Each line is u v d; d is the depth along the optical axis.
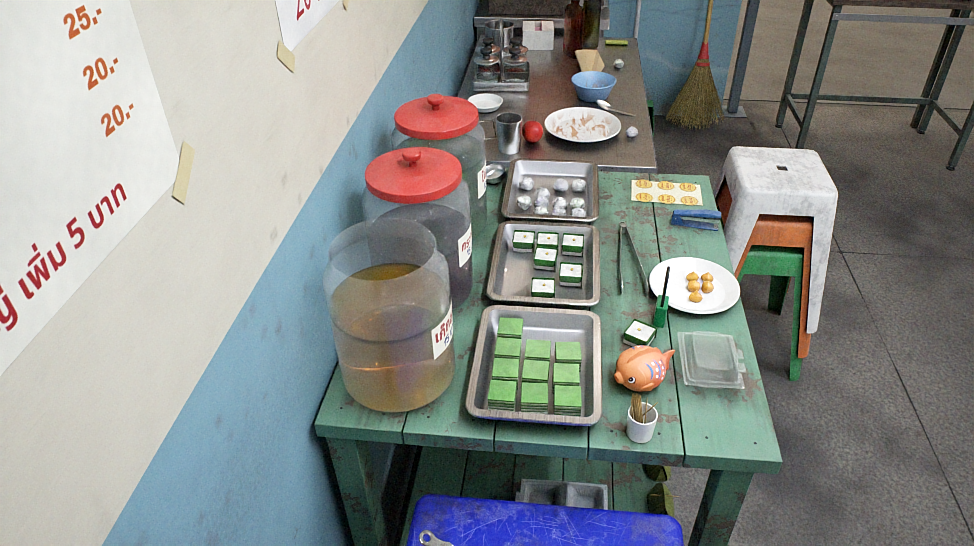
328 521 1.243
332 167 1.162
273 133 0.919
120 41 0.589
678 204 1.571
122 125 0.600
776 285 2.398
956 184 3.128
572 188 1.611
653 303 1.303
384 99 1.463
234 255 0.829
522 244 1.416
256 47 0.853
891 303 2.487
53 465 0.538
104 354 0.595
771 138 3.513
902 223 2.888
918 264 2.664
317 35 1.056
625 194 1.610
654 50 3.537
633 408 1.040
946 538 1.753
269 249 0.929
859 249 2.750
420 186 1.134
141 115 0.626
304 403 1.092
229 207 0.809
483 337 1.189
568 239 1.422
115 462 0.618
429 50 1.893
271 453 0.971
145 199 0.641
